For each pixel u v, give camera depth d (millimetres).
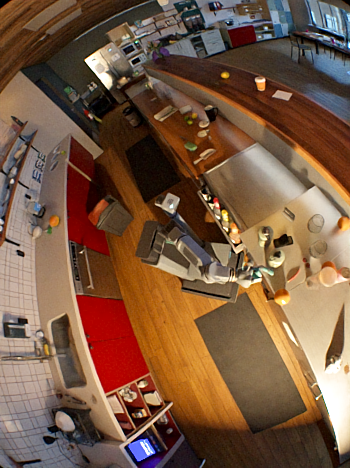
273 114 948
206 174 1329
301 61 2514
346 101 1785
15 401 687
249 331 1528
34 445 466
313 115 831
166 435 1251
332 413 421
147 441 974
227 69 1354
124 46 3008
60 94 2765
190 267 1441
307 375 892
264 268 740
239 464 887
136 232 2431
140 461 775
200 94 1553
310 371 712
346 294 649
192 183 2355
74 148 2818
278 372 1269
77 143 3044
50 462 406
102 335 1431
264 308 1555
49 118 2431
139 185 2718
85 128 3461
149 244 974
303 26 2421
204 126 1518
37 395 909
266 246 896
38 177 2496
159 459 805
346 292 653
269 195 1077
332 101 1903
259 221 1046
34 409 777
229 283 1527
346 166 668
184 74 1597
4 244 1471
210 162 1354
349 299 634
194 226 2133
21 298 1396
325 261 751
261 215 1058
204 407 1376
